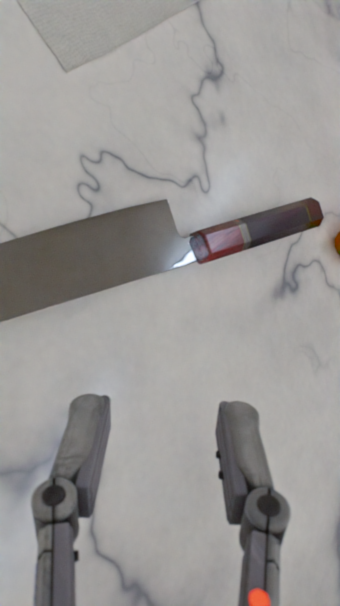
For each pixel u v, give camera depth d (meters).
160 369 0.268
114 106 0.277
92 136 0.263
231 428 0.138
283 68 0.399
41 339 0.226
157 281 0.277
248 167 0.348
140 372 0.260
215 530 0.276
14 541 0.205
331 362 0.377
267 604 0.095
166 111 0.303
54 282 0.225
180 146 0.306
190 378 0.282
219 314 0.305
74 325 0.239
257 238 0.310
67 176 0.249
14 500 0.207
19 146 0.235
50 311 0.232
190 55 0.326
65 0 0.265
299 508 0.326
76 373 0.235
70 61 0.261
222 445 0.138
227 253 0.295
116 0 0.289
